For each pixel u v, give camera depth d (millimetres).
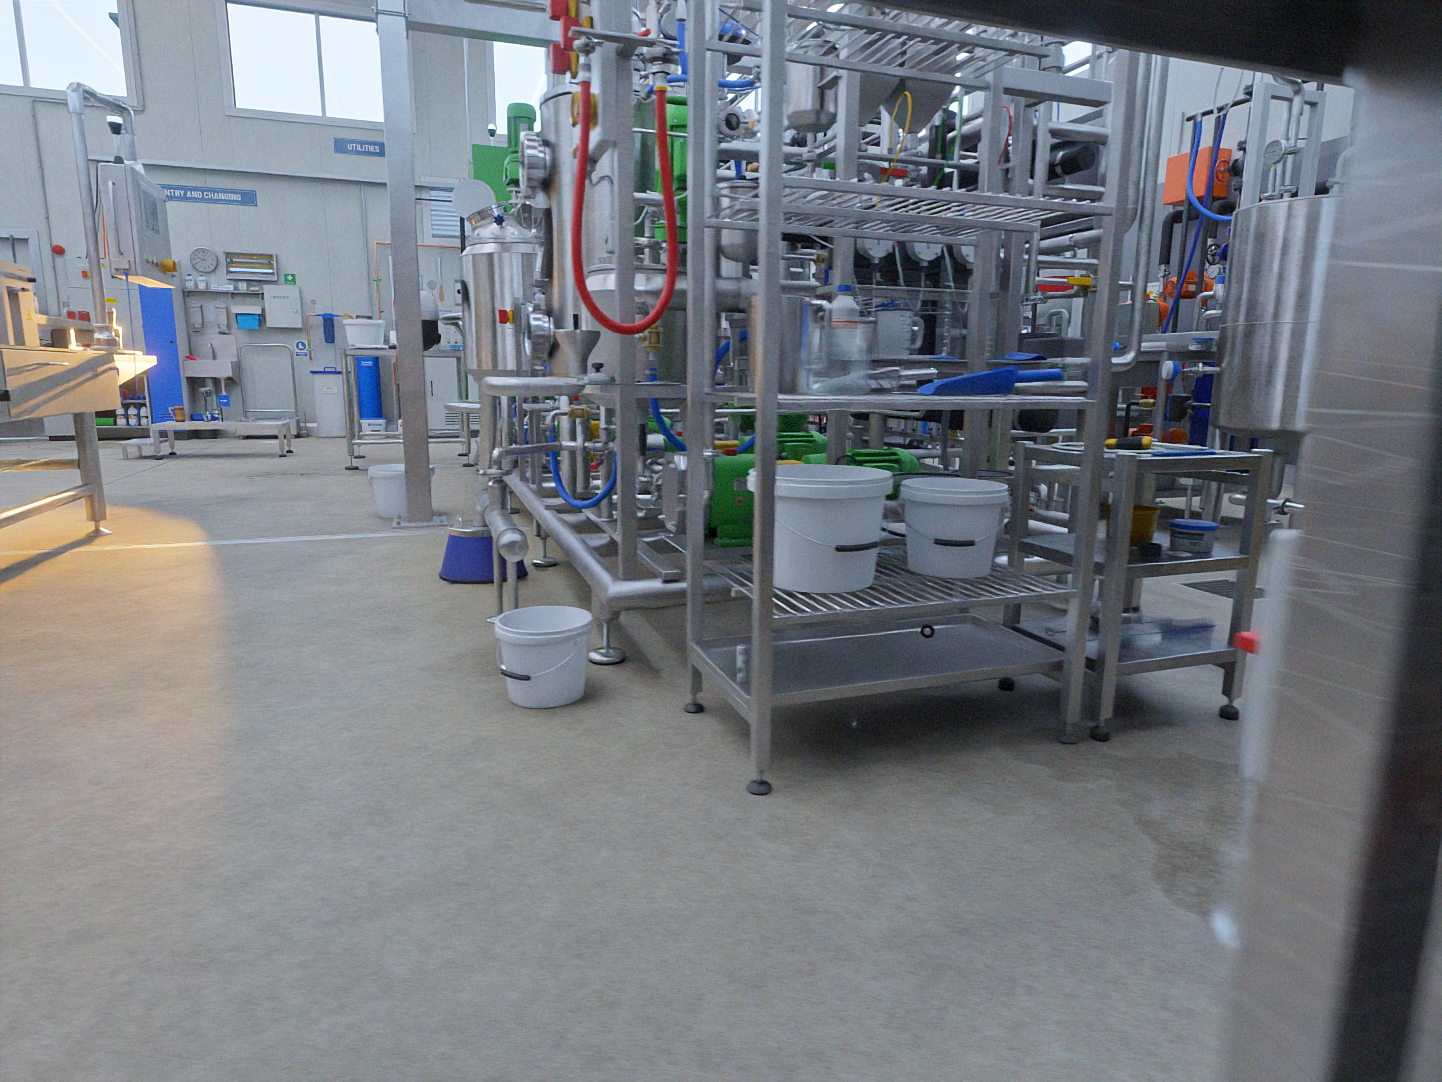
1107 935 1178
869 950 1142
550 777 1623
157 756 1694
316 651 2340
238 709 1934
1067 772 1665
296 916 1201
